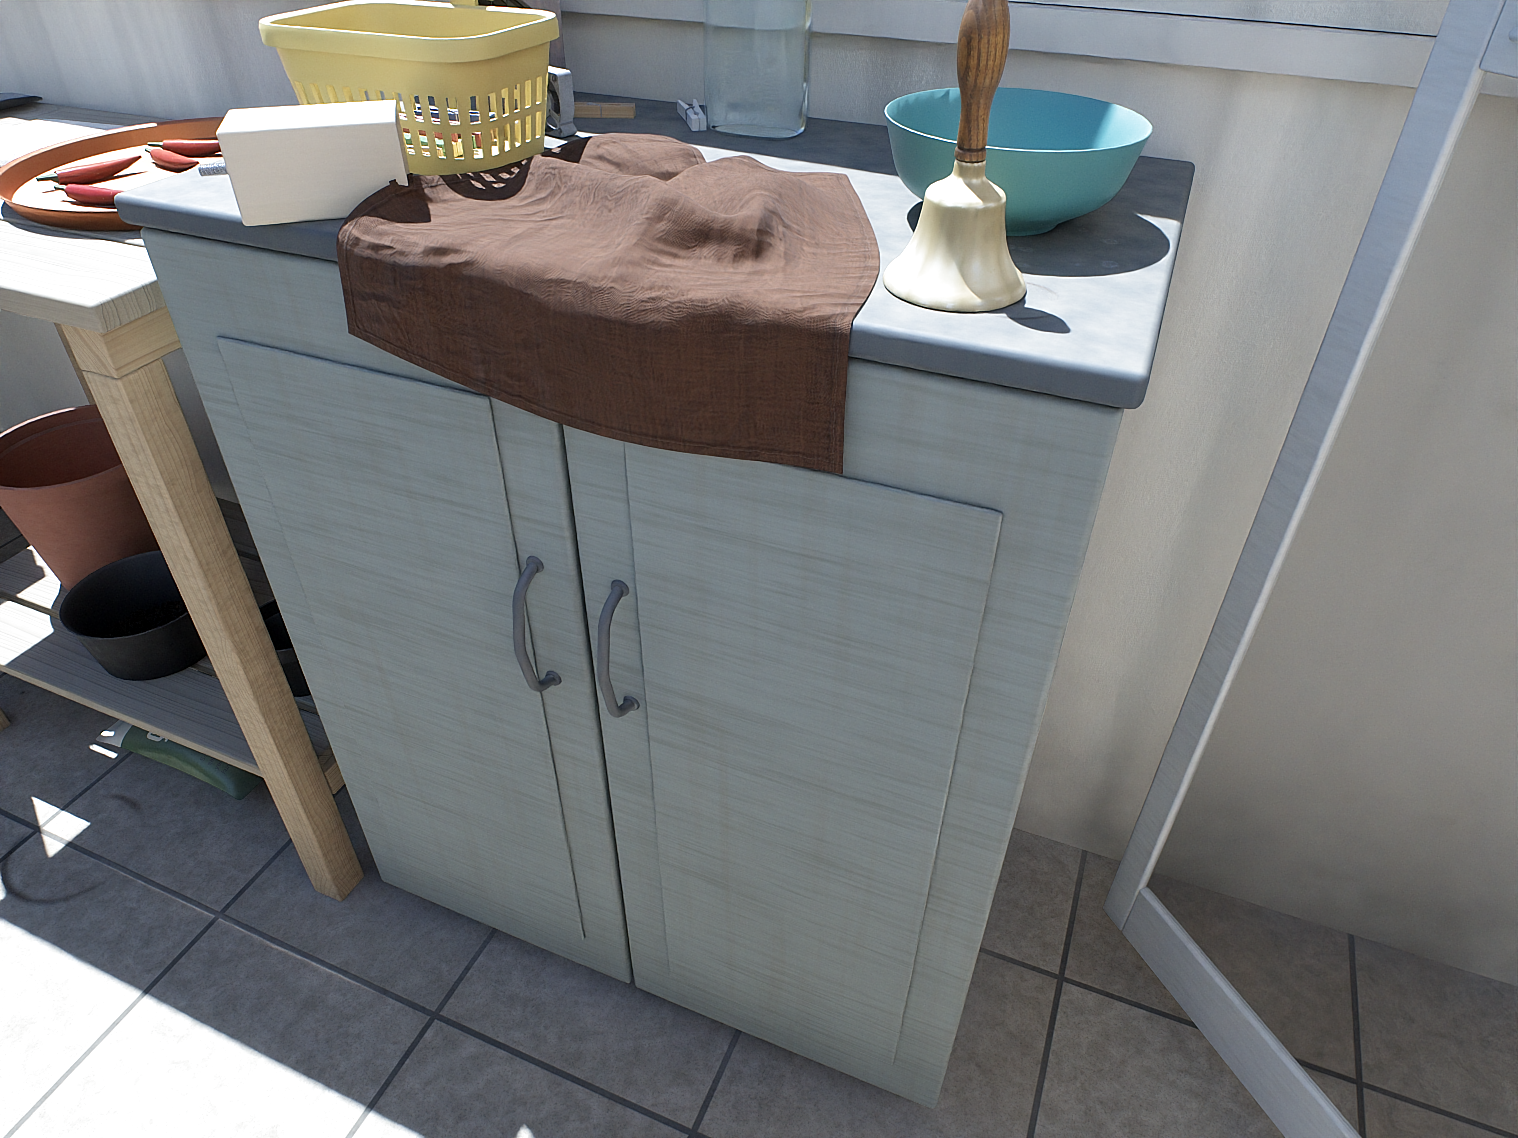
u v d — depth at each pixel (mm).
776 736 750
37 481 1379
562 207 649
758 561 656
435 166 726
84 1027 1106
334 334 694
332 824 1185
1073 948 1203
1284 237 815
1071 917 1237
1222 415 919
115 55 1186
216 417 802
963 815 726
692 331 562
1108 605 1086
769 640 694
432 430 706
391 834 1107
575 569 741
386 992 1147
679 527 666
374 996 1142
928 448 561
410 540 788
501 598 785
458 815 1020
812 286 562
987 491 562
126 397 803
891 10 814
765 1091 1063
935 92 689
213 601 938
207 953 1182
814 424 572
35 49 1231
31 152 989
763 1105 1052
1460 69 618
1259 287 844
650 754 827
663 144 729
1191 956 1083
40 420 1371
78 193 905
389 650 892
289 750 1084
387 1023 1117
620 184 623
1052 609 591
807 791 774
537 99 780
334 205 646
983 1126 1037
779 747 757
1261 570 866
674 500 654
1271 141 779
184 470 872
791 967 935
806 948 905
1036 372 504
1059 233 647
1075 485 539
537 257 593
